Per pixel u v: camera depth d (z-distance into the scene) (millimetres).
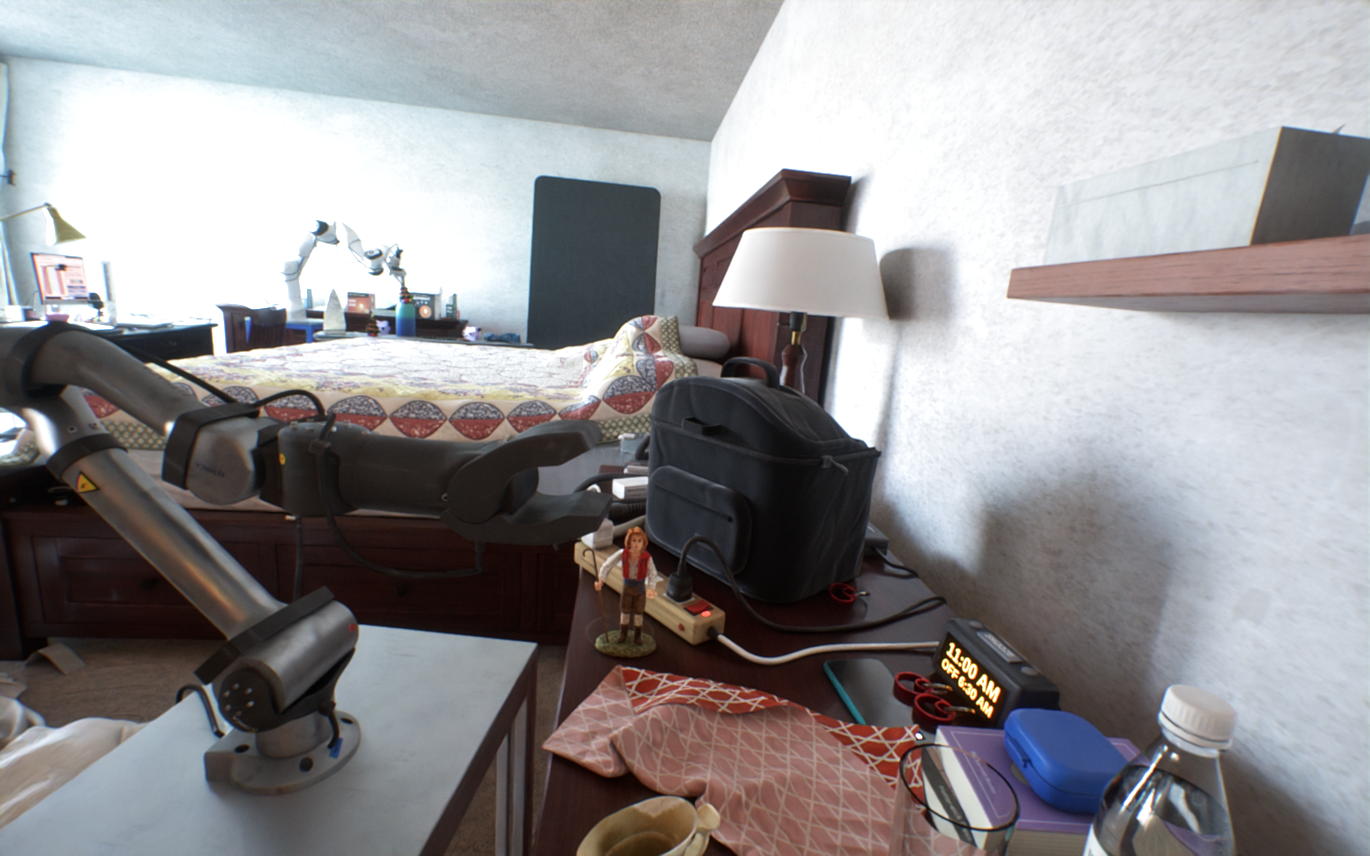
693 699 587
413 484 482
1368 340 482
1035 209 890
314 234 3828
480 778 626
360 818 515
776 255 1214
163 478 491
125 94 4315
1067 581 786
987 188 1015
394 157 4592
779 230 1221
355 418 1704
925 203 1227
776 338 1704
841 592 899
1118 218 558
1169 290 472
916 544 1183
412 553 1740
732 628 769
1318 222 440
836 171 1782
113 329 3067
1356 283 351
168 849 473
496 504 473
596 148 4733
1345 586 488
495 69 3651
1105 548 728
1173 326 655
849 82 1716
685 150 4808
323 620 573
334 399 1712
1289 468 533
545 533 478
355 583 1749
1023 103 933
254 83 4328
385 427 1713
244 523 1662
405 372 2143
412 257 4762
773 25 2768
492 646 783
